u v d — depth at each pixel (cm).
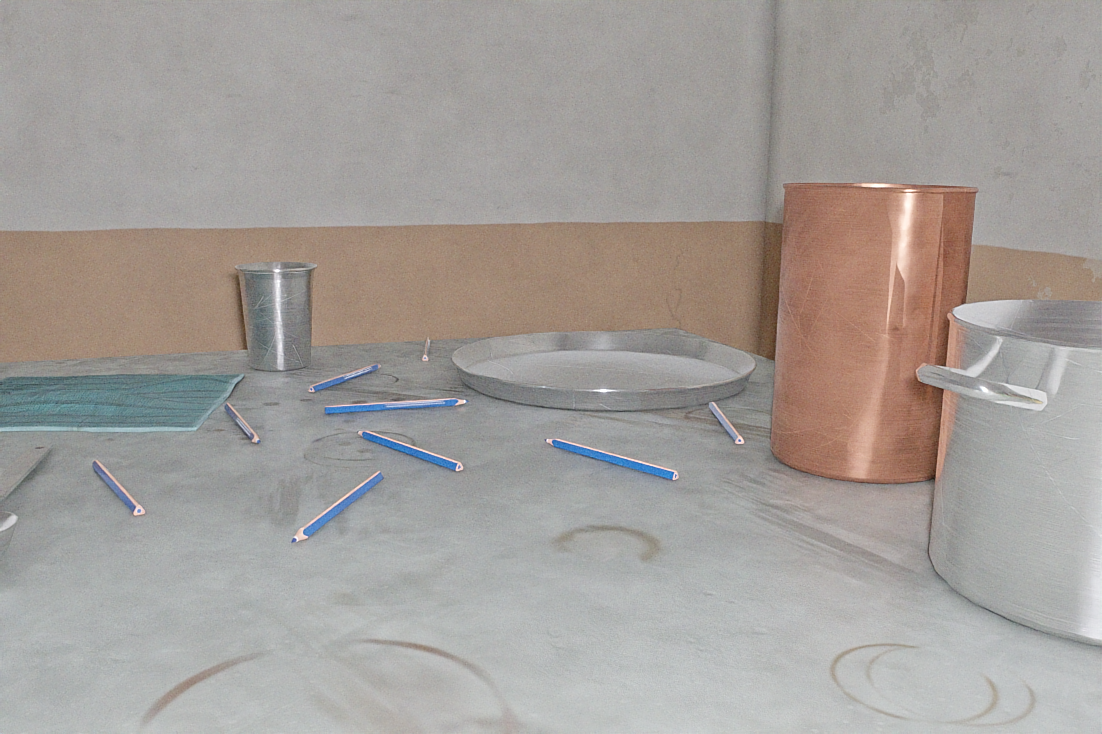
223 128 149.0
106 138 143.7
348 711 35.6
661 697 36.8
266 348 91.9
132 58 142.9
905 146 147.7
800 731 34.6
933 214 57.2
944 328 60.3
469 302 167.4
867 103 155.2
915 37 144.2
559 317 173.6
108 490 59.1
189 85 146.2
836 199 59.4
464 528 53.8
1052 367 40.1
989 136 132.3
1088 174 118.2
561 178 168.9
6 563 48.2
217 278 152.7
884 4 150.0
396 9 154.4
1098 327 52.1
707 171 178.1
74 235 144.6
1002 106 129.9
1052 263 124.0
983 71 132.5
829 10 162.5
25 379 87.2
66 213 143.7
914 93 145.2
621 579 47.3
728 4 173.5
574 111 167.5
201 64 146.2
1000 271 132.0
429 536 52.5
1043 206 124.7
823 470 62.5
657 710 35.9
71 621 42.2
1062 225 122.2
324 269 158.1
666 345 102.3
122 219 146.5
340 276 159.2
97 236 145.7
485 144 163.3
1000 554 42.8
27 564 48.1
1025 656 40.1
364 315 161.7
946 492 46.4
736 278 184.3
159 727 34.4
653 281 178.5
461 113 161.0
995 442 42.6
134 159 145.5
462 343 108.0
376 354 101.4
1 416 74.6
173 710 35.4
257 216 153.1
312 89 152.3
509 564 49.0
